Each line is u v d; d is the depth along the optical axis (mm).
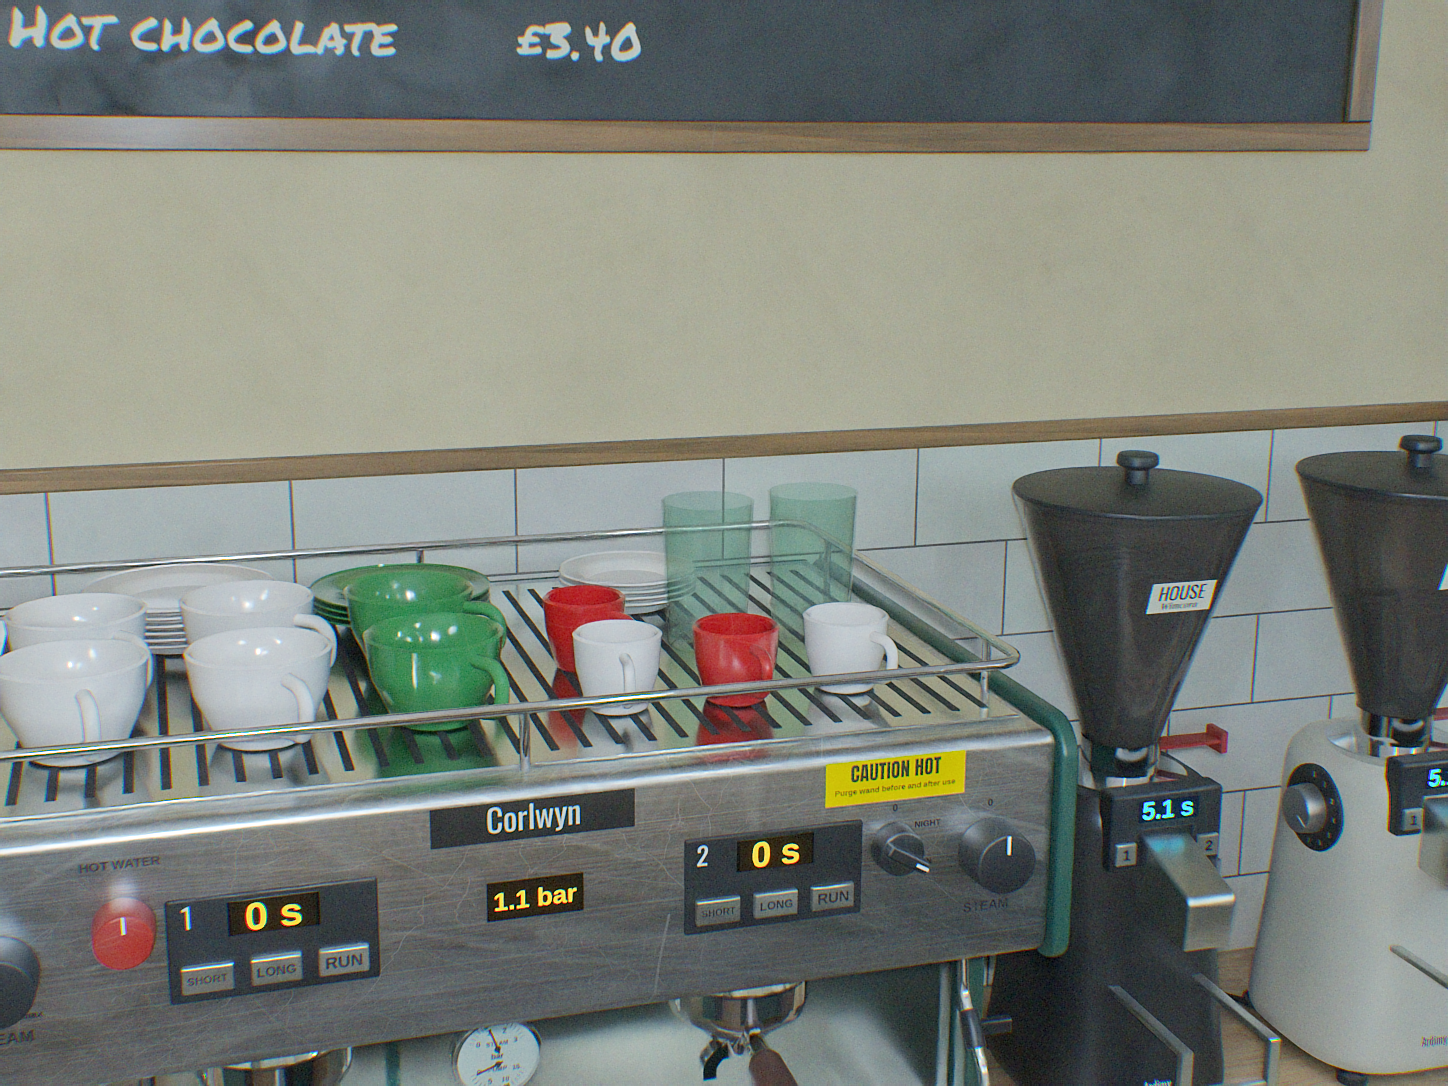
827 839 1206
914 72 1690
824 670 1299
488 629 1257
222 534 1597
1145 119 1772
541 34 1579
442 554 1661
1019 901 1265
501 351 1643
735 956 1207
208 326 1562
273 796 1114
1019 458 1818
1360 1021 1757
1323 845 1771
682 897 1185
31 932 1061
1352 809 1737
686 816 1173
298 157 1553
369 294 1597
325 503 1618
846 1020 1424
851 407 1759
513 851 1141
